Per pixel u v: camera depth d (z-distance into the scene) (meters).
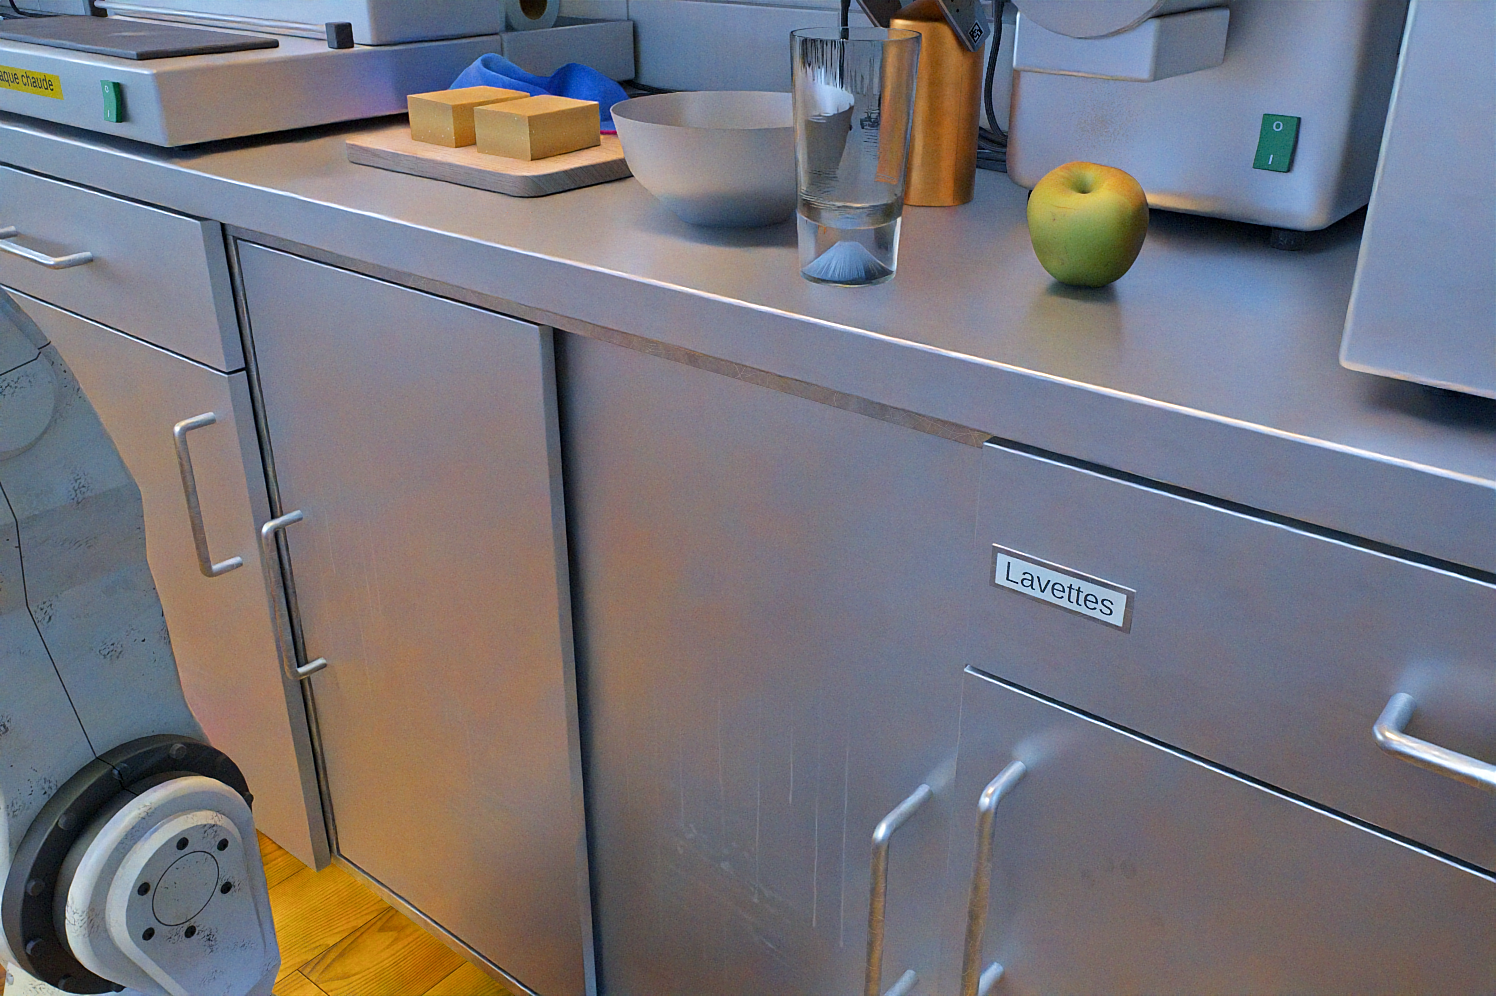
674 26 1.462
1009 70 1.226
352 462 1.107
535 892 1.154
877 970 0.840
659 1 1.464
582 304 0.823
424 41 1.276
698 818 1.000
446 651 1.113
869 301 0.740
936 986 0.892
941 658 0.790
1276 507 0.578
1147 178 0.880
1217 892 0.666
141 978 0.694
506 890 1.186
